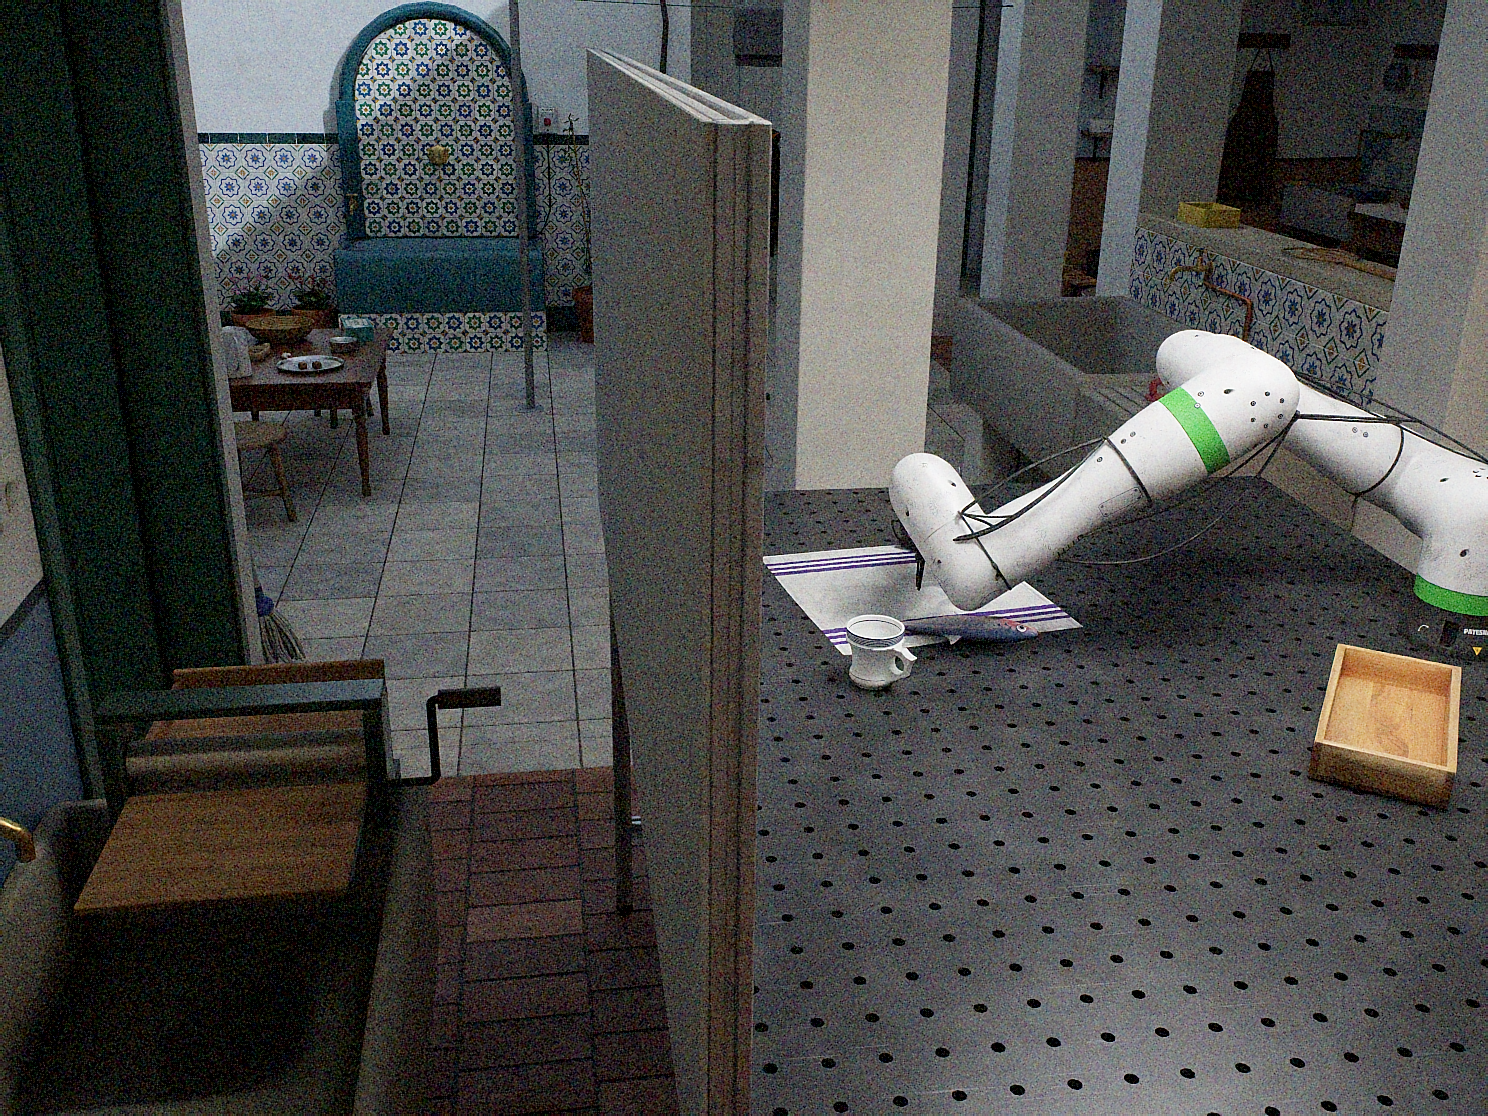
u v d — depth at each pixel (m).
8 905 1.629
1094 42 7.906
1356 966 1.297
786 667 1.875
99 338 2.699
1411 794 1.568
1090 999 1.252
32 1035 1.665
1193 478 1.823
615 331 1.660
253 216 7.533
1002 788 1.588
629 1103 2.334
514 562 4.631
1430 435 3.376
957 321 4.929
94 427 2.754
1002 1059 1.173
